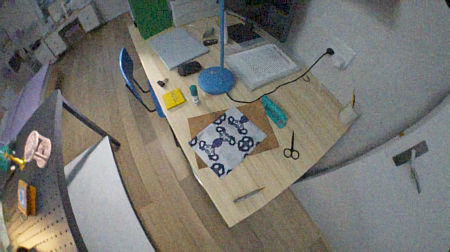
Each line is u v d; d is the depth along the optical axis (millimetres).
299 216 1045
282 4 460
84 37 2250
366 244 477
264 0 515
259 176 487
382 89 373
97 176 967
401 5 124
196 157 515
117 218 847
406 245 187
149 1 631
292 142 528
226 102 604
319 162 950
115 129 1389
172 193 1150
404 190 252
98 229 794
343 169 547
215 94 611
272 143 531
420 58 158
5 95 1038
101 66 1827
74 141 1335
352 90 516
